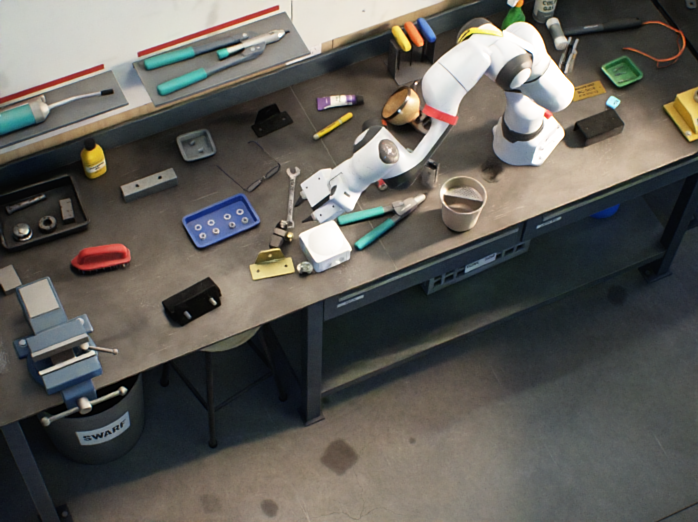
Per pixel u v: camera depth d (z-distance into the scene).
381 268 3.992
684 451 4.721
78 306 3.903
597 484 4.651
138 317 3.890
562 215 4.302
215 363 4.849
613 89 4.349
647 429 4.760
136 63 3.872
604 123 4.223
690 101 4.253
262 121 4.244
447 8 4.387
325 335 4.706
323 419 4.745
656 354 4.910
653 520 4.591
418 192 4.131
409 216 4.086
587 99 4.326
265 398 4.784
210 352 4.262
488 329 4.945
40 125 3.754
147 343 3.849
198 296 3.849
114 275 3.958
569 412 4.785
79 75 3.820
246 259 3.996
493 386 4.829
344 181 3.530
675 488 4.651
